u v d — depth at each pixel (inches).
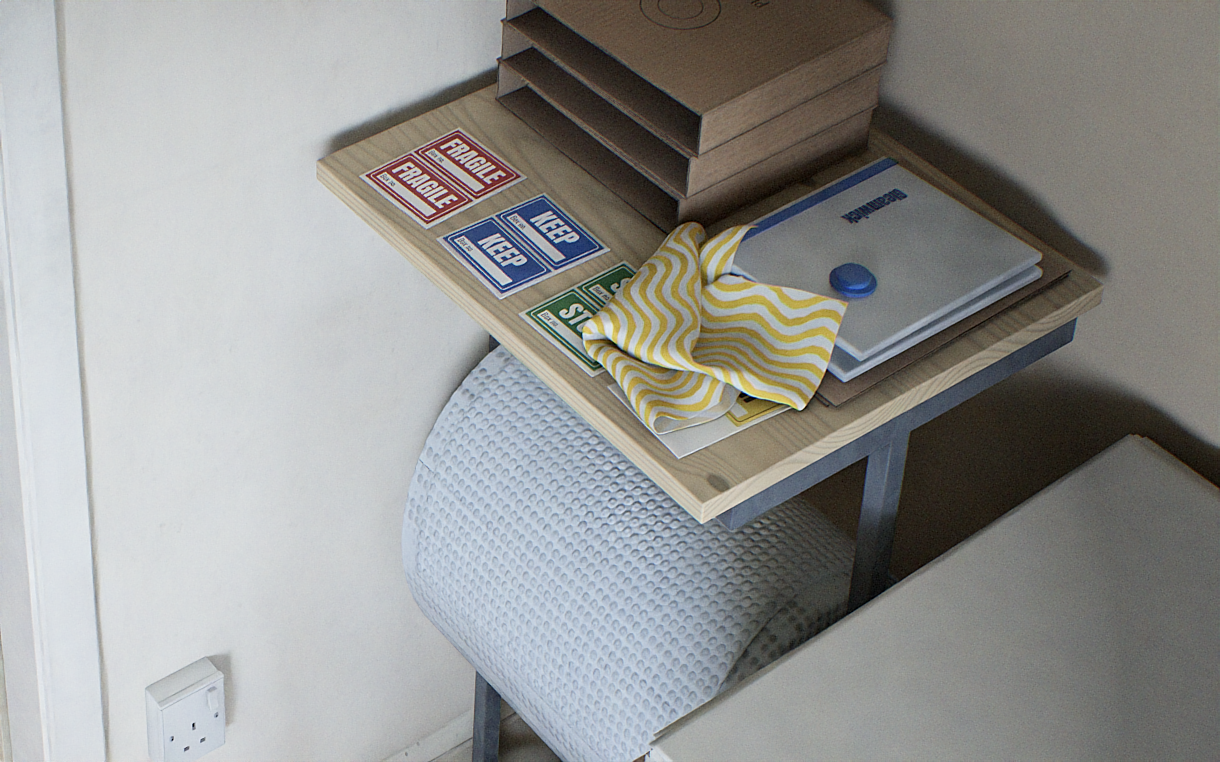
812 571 92.63
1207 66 83.55
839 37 91.19
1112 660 79.96
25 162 88.51
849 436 83.37
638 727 94.50
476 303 88.59
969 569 83.28
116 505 99.70
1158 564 83.24
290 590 108.19
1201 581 82.58
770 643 90.95
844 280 86.10
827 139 93.47
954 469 100.76
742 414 83.46
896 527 105.05
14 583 100.41
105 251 93.31
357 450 106.59
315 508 106.71
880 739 77.65
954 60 93.69
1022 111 91.48
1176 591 82.26
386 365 105.21
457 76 99.86
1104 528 84.62
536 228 91.69
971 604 82.03
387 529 110.12
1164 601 81.92
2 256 90.53
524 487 99.38
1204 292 86.66
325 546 108.22
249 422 101.96
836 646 80.73
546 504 98.47
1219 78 83.28
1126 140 87.61
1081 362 92.80
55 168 89.25
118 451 98.40
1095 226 90.11
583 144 95.71
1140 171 87.49
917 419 85.52
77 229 92.03
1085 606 81.83
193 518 102.62
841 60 91.28
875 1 96.40
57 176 89.46
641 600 94.63
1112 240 89.61
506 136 96.43
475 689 116.65
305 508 106.34
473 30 99.21
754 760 77.12
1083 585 82.57
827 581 92.28
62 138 88.81
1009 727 77.90
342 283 101.43
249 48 92.88
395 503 109.63
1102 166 88.94
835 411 83.60
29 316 91.93
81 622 100.57
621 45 91.22
